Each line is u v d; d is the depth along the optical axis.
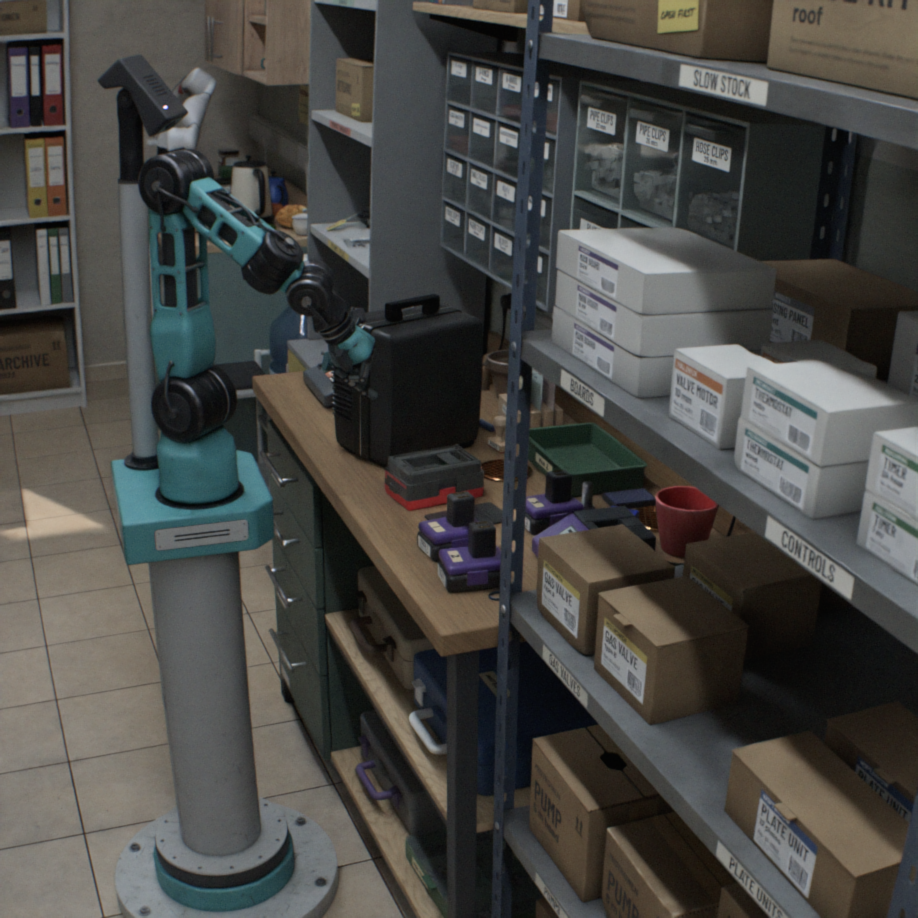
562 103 2.325
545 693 2.314
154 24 4.895
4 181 4.836
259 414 4.328
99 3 4.746
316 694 2.856
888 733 1.476
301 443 2.562
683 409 1.427
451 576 2.023
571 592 1.745
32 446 4.700
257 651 3.498
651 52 1.325
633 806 1.844
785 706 1.676
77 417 5.010
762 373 1.267
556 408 2.713
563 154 2.372
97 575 3.810
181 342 2.080
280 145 4.800
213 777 2.413
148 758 2.996
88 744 3.018
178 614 2.252
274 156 5.076
